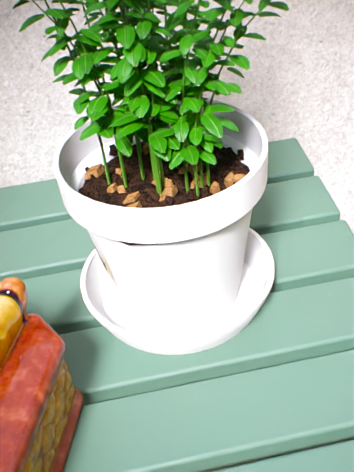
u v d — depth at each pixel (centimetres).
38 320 38.5
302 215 53.4
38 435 34.7
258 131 40.3
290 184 56.5
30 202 57.1
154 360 43.4
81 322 46.7
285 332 44.4
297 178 58.4
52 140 59.1
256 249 48.1
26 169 60.5
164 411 40.4
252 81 59.3
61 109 57.4
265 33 56.6
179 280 40.1
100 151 43.7
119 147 37.5
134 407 40.8
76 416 39.8
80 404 40.5
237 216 37.4
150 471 37.8
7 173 60.4
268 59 58.3
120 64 33.0
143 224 35.6
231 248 40.4
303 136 64.3
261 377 41.8
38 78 55.2
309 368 42.1
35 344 37.1
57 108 57.2
